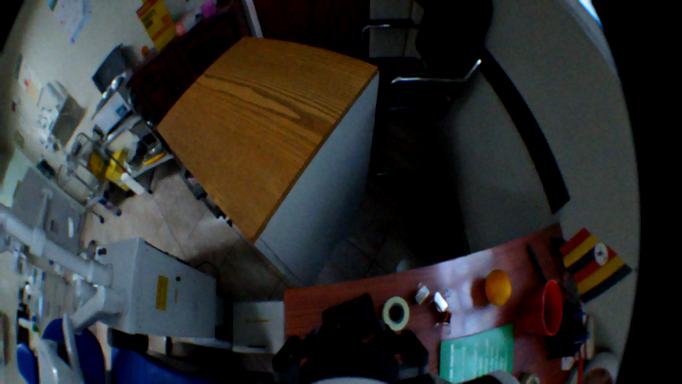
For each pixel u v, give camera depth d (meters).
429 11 0.717
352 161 0.752
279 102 0.565
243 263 1.269
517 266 0.314
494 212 0.702
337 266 1.157
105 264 0.491
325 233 0.877
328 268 1.163
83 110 1.019
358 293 0.388
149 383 0.592
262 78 0.634
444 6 0.588
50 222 0.299
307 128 0.505
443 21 0.635
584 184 0.163
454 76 0.639
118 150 1.610
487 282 0.305
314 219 0.689
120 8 0.586
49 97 0.622
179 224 1.491
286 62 0.646
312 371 0.102
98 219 1.918
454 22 0.568
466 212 0.959
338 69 0.579
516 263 0.317
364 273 1.114
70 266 0.305
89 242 1.679
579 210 0.195
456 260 0.364
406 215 1.174
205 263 1.322
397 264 1.093
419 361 0.126
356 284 0.395
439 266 0.370
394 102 0.890
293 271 0.751
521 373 0.224
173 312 0.606
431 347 0.321
